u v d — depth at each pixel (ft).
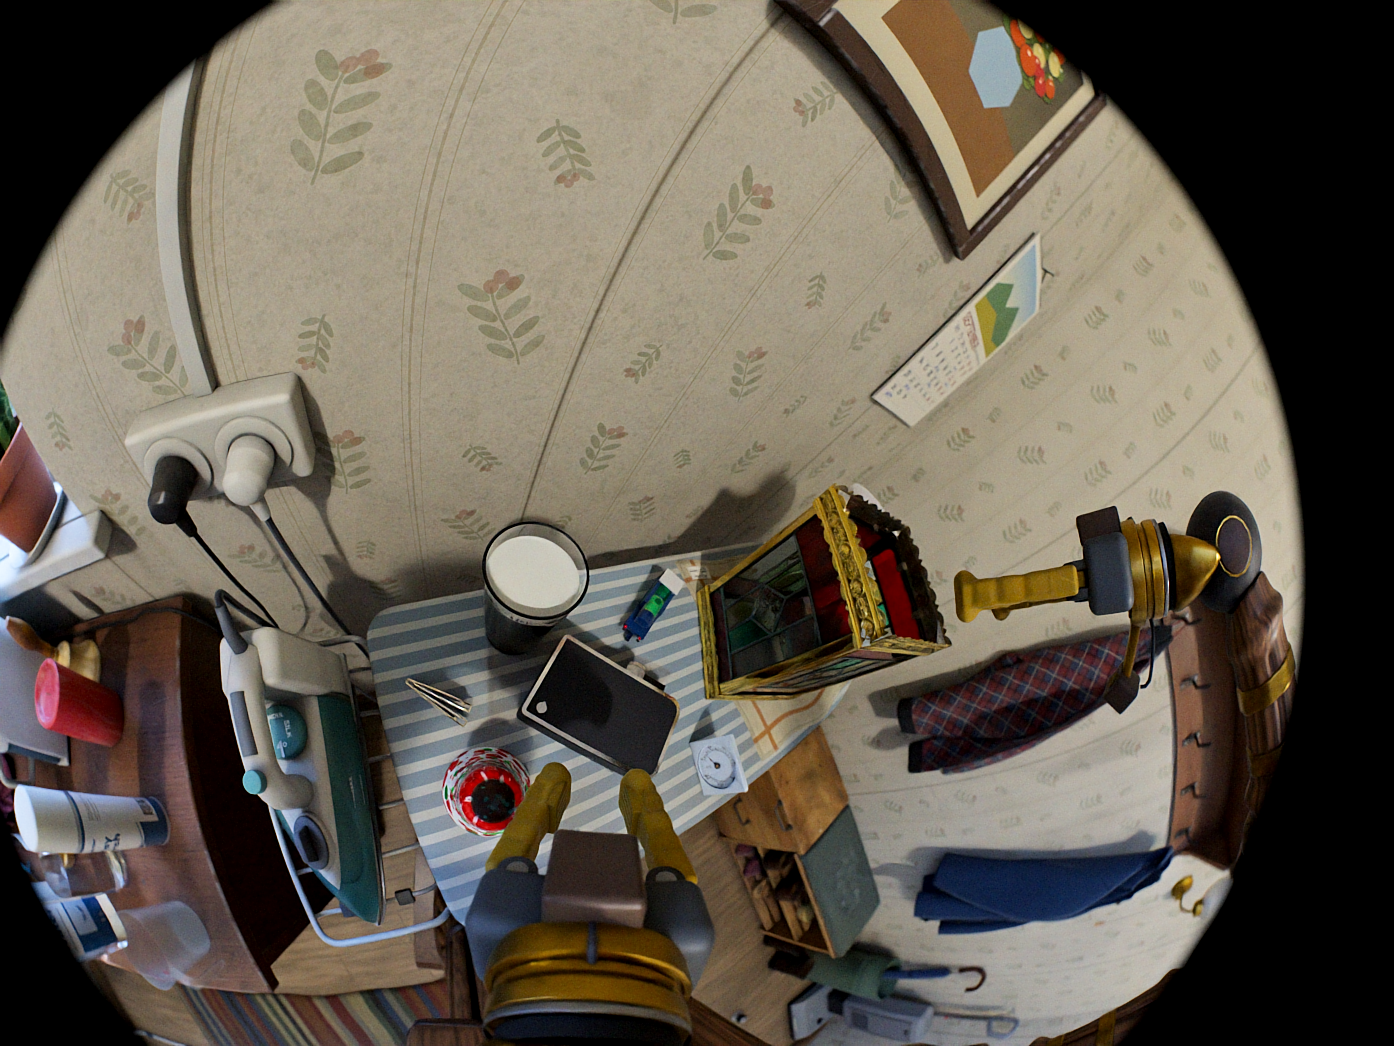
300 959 1.234
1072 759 1.271
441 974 1.899
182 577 0.667
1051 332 1.079
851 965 2.518
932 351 1.213
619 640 1.459
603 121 0.316
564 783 0.638
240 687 0.469
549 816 0.559
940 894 1.872
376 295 0.473
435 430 0.869
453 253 0.477
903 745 2.766
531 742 1.124
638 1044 0.192
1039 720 1.445
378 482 0.924
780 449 1.759
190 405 0.331
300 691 0.665
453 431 0.903
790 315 0.918
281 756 0.580
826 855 2.782
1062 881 0.829
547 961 0.210
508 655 1.231
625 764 1.043
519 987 0.179
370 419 0.727
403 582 1.491
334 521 0.955
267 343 0.403
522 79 0.198
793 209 0.560
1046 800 1.408
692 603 1.725
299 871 0.582
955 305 0.949
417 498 1.072
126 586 0.461
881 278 0.803
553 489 1.367
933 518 2.377
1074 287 0.680
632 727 1.109
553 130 0.313
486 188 0.382
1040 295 0.795
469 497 1.194
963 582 0.611
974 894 1.534
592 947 0.216
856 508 1.142
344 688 0.875
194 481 0.410
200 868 0.339
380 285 0.459
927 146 0.274
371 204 0.307
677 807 1.221
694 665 1.563
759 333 0.966
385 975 1.624
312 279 0.363
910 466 2.463
